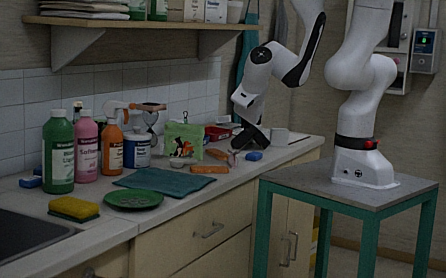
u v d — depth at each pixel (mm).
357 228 3469
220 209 1735
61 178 1509
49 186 1512
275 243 2184
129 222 1350
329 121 3449
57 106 1796
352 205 1609
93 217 1352
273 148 2209
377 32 1681
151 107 2043
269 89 3227
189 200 1544
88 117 1616
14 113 1651
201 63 2523
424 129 3200
